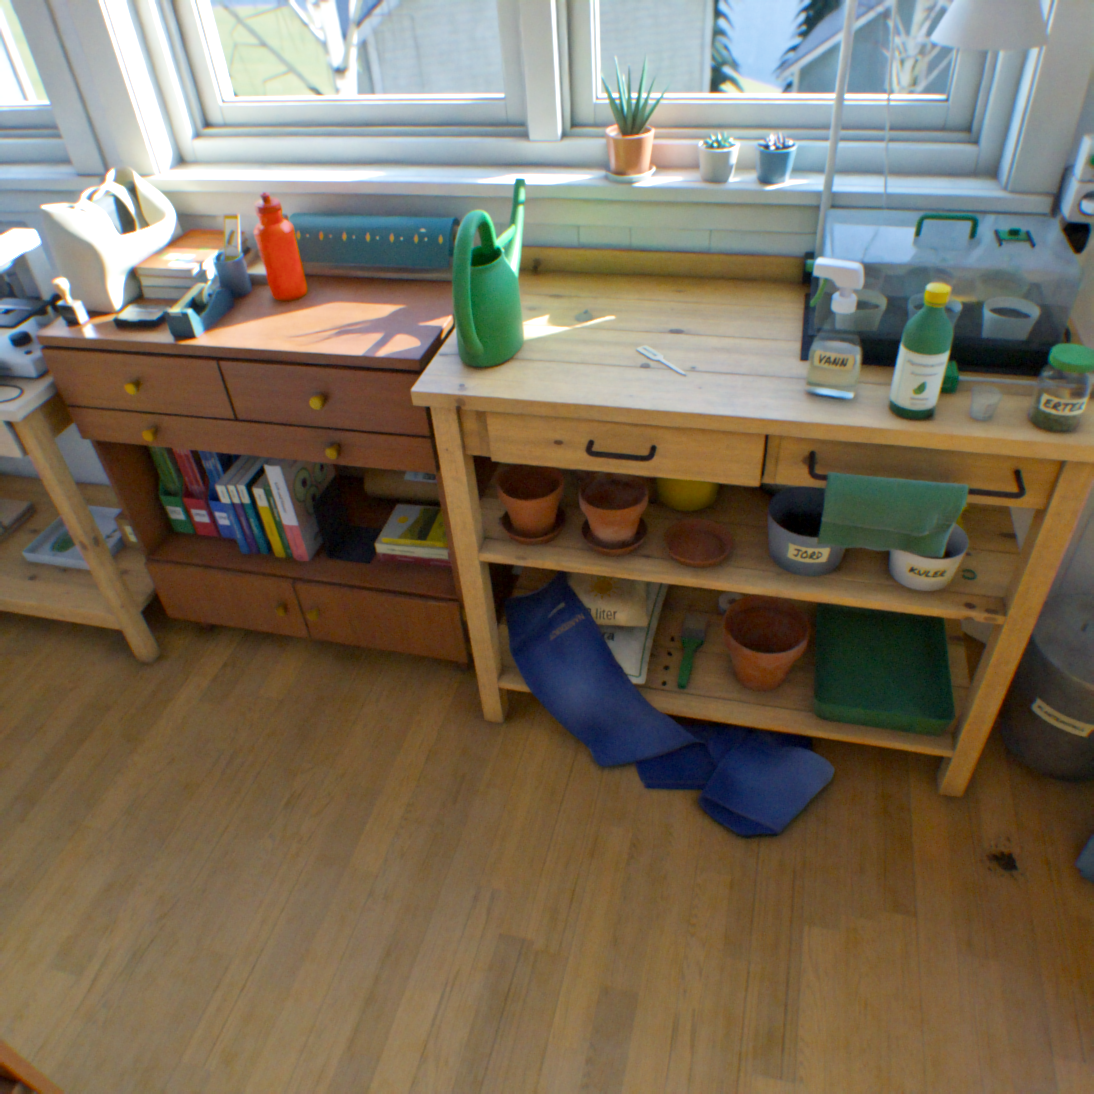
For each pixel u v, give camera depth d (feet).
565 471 5.919
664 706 5.829
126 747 6.412
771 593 4.953
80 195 6.215
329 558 6.497
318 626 6.591
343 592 6.262
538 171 5.481
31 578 7.162
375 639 6.520
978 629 6.662
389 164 5.793
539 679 5.982
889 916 5.107
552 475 5.374
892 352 4.465
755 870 5.385
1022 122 4.544
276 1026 4.839
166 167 6.011
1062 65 4.310
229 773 6.182
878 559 5.060
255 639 7.197
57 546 7.443
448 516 5.616
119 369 5.415
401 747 6.270
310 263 5.911
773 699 5.817
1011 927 5.006
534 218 5.514
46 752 6.418
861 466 4.330
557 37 5.137
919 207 4.856
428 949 5.129
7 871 5.675
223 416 5.454
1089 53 4.249
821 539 4.472
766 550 5.180
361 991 4.963
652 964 4.984
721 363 4.601
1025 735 5.709
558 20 5.094
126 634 6.864
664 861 5.470
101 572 6.414
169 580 6.685
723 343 4.768
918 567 4.721
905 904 5.156
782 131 5.186
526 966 5.019
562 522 5.428
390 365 4.915
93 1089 4.632
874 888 5.245
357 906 5.361
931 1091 4.393
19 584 7.112
